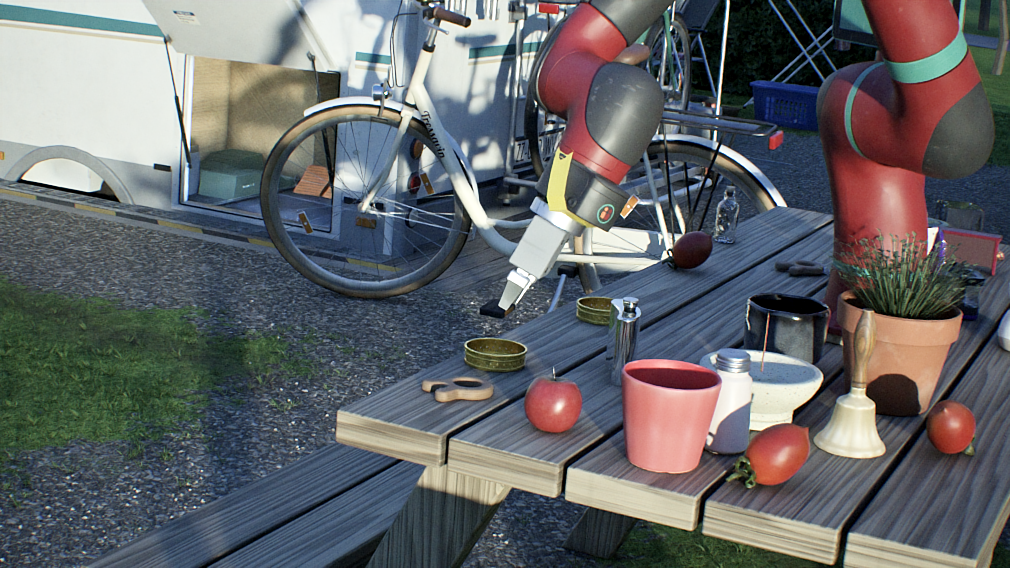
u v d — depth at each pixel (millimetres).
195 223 6117
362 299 5157
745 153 9195
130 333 4545
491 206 6552
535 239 1724
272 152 4932
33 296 4847
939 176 1957
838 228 2177
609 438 1723
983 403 1921
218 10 5650
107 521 3189
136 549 2006
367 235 5890
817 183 8332
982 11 40999
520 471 1621
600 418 1758
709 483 1579
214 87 7145
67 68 6427
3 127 6653
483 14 6206
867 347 1685
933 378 1841
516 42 6440
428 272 5112
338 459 2408
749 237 2848
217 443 3712
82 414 3818
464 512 1922
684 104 7419
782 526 1500
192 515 2137
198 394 4057
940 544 1450
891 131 1962
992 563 3329
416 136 4882
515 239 6277
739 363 1647
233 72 7229
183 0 5678
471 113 6264
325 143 5846
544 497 3552
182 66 6143
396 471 2380
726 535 1529
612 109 1726
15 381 4015
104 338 4472
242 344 4498
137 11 6208
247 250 5711
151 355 4353
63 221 5941
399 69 5698
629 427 1604
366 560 2114
